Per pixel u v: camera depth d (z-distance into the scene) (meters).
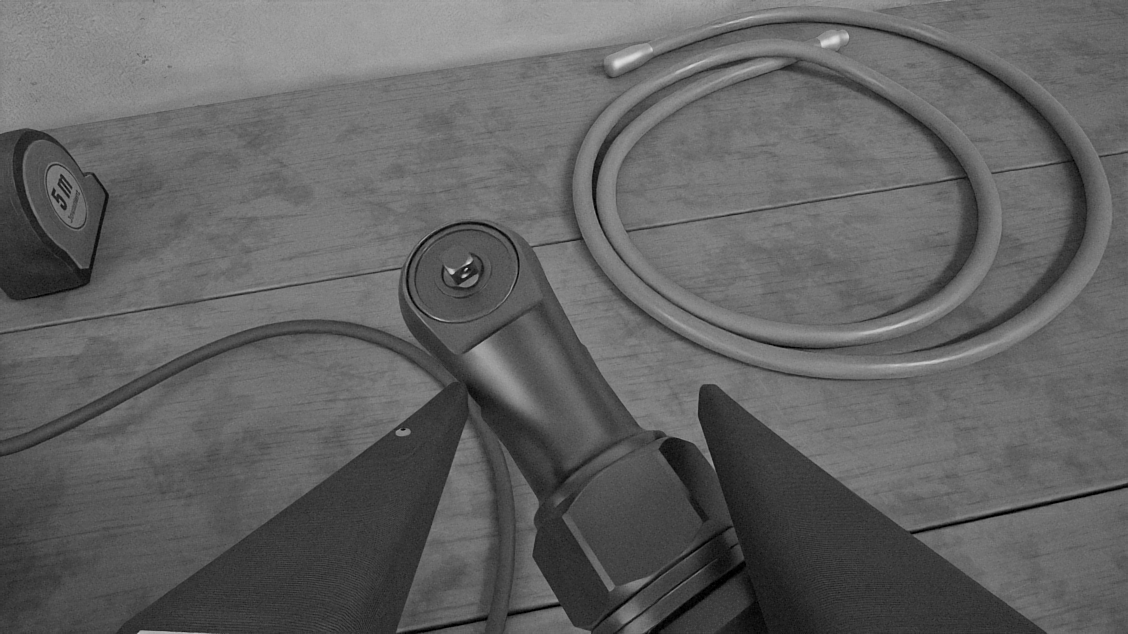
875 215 0.354
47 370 0.318
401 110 0.431
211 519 0.269
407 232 0.363
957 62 0.435
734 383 0.296
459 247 0.150
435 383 0.304
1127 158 0.372
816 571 0.080
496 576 0.245
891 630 0.069
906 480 0.265
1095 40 0.444
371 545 0.086
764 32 0.467
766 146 0.392
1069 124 0.377
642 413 0.289
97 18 0.415
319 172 0.398
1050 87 0.415
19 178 0.309
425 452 0.112
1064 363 0.293
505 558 0.248
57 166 0.338
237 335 0.316
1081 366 0.292
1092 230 0.328
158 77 0.451
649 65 0.448
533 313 0.143
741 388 0.294
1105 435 0.272
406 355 0.308
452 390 0.138
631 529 0.117
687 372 0.301
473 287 0.152
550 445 0.131
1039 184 0.363
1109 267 0.325
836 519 0.090
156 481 0.280
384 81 0.452
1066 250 0.333
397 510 0.095
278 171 0.400
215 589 0.076
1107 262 0.327
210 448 0.289
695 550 0.115
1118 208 0.349
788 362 0.290
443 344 0.146
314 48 0.455
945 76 0.426
